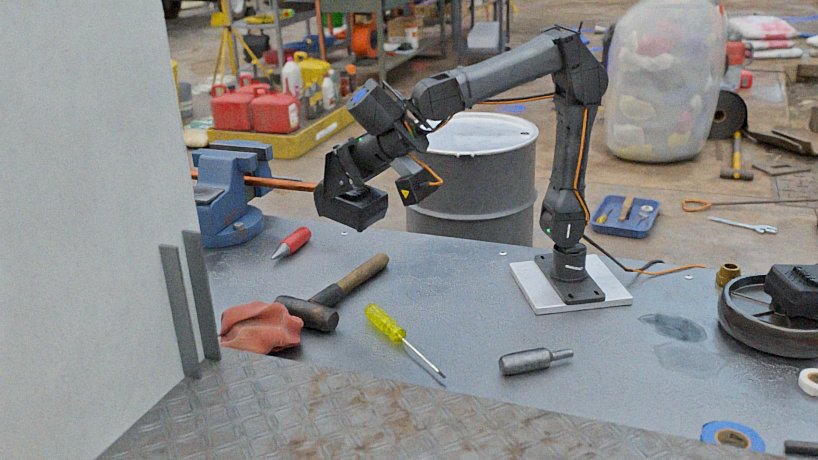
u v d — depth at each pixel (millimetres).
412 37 6707
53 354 841
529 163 2471
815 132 4503
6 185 757
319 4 5895
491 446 913
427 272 1470
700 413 1046
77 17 818
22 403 807
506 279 1430
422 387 1028
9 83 747
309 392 1028
